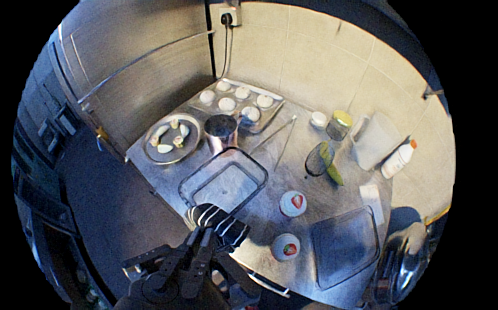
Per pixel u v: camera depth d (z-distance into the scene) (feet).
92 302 1.214
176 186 1.322
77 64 0.595
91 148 5.469
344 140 1.562
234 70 2.175
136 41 1.012
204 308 0.205
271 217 1.148
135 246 3.254
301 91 1.759
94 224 3.448
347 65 1.068
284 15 1.041
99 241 3.137
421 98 0.473
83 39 0.465
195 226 0.618
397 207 1.505
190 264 0.416
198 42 1.682
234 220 0.653
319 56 1.226
